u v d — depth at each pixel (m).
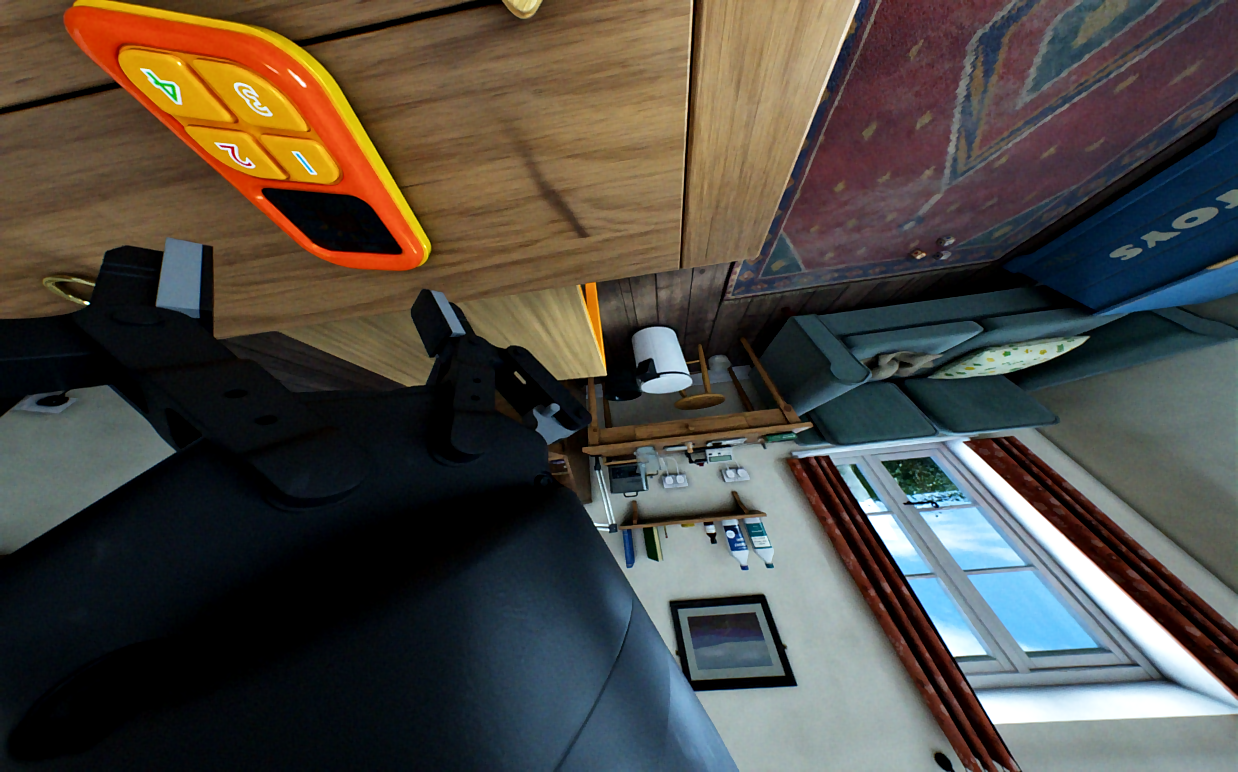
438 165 0.158
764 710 1.072
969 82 0.618
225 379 0.051
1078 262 1.051
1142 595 1.087
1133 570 1.113
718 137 0.158
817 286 1.261
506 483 0.075
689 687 0.052
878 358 1.187
